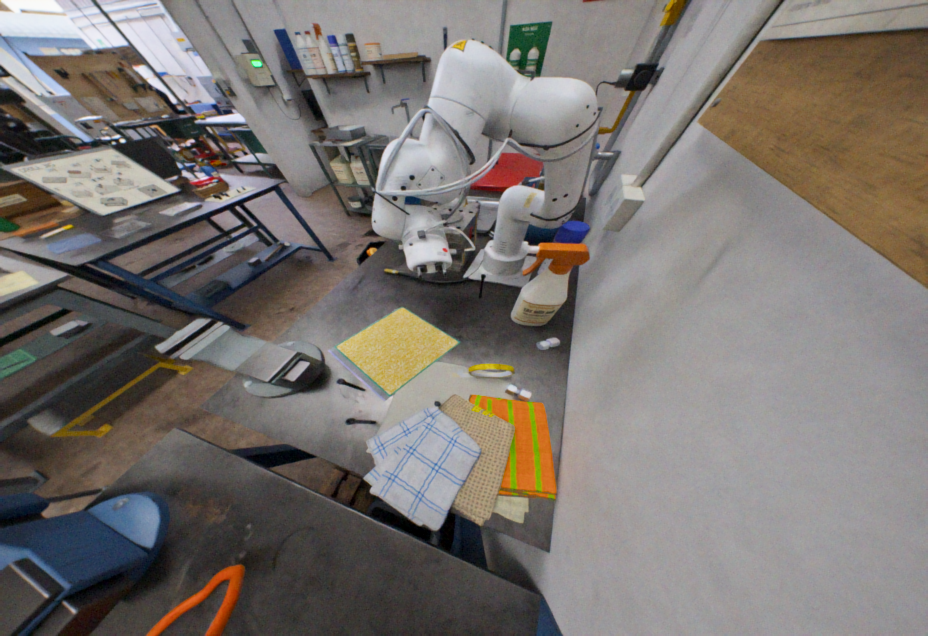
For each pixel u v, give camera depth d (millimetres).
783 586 109
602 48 1386
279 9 1704
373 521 333
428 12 1454
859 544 94
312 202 3111
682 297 242
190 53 4870
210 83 4794
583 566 238
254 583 297
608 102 1580
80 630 245
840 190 129
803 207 161
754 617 114
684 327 224
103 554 286
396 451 384
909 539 85
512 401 427
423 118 306
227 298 1843
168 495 364
